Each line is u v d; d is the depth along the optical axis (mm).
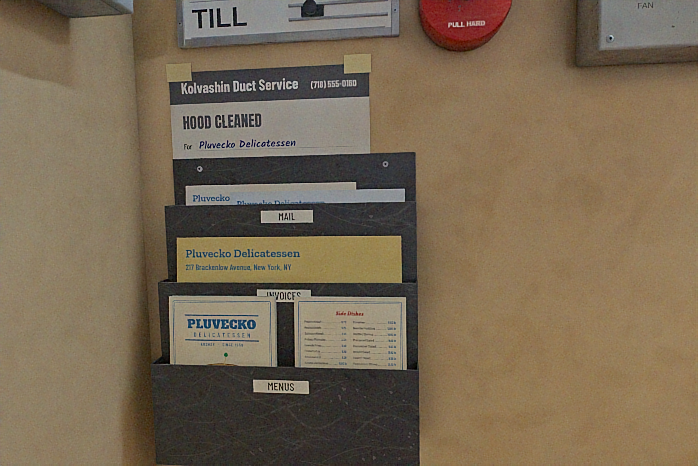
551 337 620
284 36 615
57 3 483
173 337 602
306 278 604
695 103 575
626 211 596
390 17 600
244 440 587
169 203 663
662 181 588
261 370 576
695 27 503
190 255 622
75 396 528
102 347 576
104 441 578
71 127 526
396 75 612
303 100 628
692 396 607
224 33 626
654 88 579
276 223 615
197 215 627
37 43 478
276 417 580
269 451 585
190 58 641
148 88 651
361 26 605
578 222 603
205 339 597
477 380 636
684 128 579
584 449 628
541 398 629
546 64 591
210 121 645
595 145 593
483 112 604
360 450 571
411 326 579
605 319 610
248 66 633
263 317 588
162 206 665
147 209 668
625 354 611
